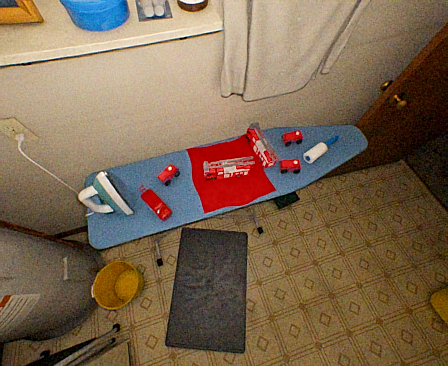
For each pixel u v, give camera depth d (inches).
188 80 32.97
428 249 69.14
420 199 75.97
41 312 44.76
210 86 35.19
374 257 67.83
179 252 51.62
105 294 57.76
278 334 59.26
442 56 37.26
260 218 72.43
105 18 18.19
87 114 32.85
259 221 72.01
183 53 29.12
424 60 36.92
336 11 28.17
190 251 51.75
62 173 42.72
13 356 57.10
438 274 66.26
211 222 71.67
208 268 50.25
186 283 48.90
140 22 19.53
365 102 53.56
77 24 18.79
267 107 44.00
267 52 30.69
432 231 71.49
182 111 38.07
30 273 40.40
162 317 60.50
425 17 36.80
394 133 59.21
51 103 29.76
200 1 19.69
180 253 51.49
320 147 41.17
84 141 37.28
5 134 31.91
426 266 67.08
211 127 44.21
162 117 37.88
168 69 30.45
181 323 45.77
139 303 61.82
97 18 18.02
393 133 59.05
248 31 27.90
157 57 28.54
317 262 66.96
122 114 34.76
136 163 41.66
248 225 71.42
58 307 49.02
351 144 44.10
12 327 40.18
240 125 46.50
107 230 36.36
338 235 70.44
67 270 49.55
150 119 37.44
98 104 31.93
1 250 35.01
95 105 31.93
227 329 45.44
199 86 34.54
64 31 18.78
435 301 61.62
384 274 65.89
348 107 53.18
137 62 28.33
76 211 57.36
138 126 38.01
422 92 45.14
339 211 73.77
